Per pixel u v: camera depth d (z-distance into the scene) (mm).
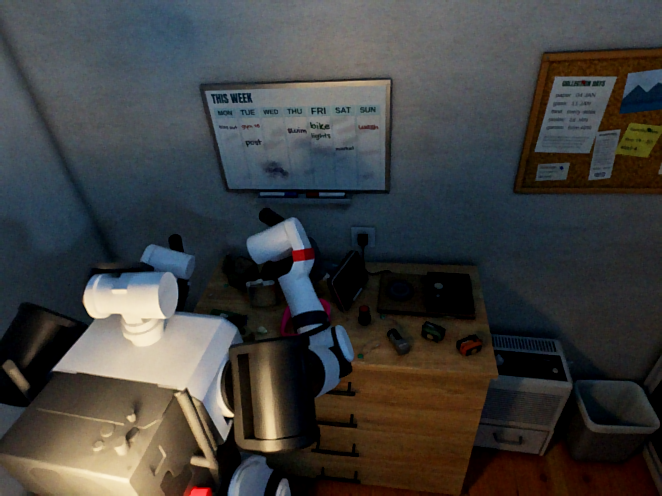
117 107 1363
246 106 1285
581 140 1204
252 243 938
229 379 636
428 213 1435
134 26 1202
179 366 618
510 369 1552
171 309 631
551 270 1504
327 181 1402
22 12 1224
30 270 1396
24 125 1359
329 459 1627
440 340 1263
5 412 1320
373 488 1765
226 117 1316
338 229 1530
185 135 1389
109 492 527
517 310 1642
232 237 1625
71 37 1247
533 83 1142
